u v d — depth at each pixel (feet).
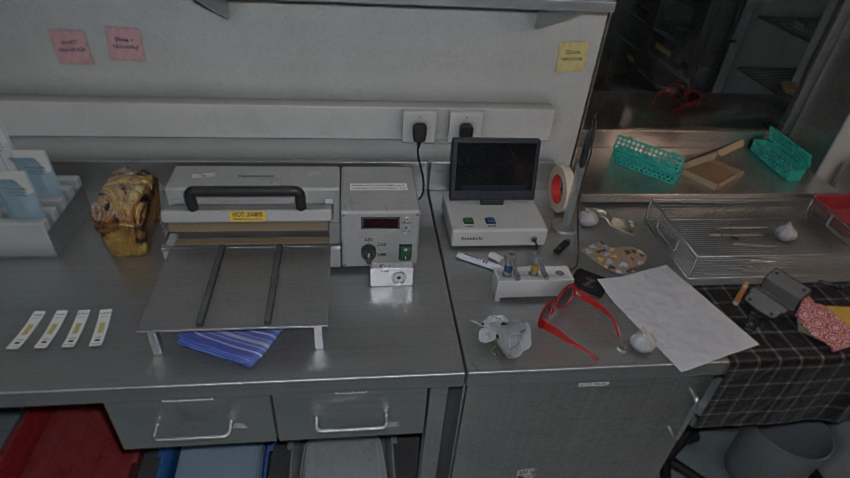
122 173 4.223
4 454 4.995
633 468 4.517
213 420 3.585
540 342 3.716
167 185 3.982
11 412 6.447
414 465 5.513
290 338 3.607
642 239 4.756
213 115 4.478
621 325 3.895
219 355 3.383
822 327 3.891
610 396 3.882
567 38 4.550
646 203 5.236
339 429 3.593
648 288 4.234
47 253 4.063
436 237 4.605
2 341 3.441
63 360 3.353
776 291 4.120
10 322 3.569
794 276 4.466
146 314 3.362
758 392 3.898
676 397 3.973
